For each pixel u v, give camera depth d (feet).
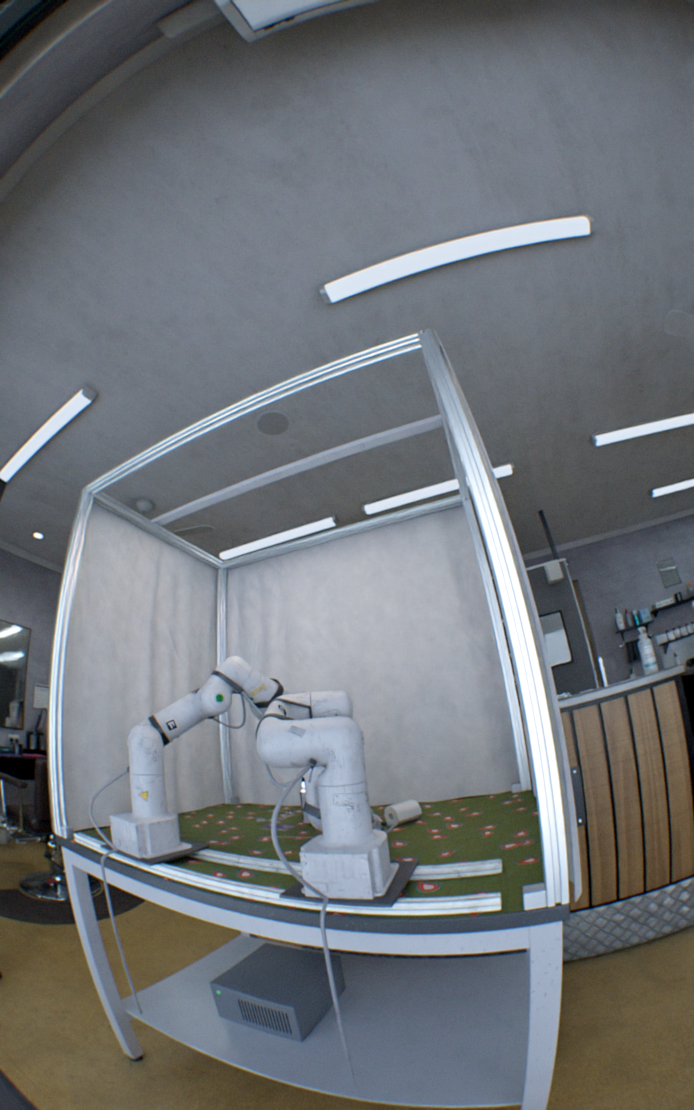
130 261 3.458
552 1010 0.785
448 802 3.334
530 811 2.453
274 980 1.943
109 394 5.373
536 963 0.953
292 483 8.598
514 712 3.465
